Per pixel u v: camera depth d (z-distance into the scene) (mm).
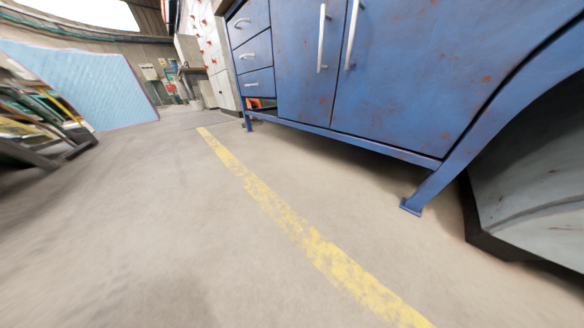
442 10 173
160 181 527
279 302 211
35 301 197
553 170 174
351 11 263
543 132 218
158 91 4707
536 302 181
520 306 177
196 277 242
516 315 170
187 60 2213
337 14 286
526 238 175
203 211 392
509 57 151
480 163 360
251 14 484
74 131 910
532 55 146
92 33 3148
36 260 249
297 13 354
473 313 172
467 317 169
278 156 701
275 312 198
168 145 899
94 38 3059
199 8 1108
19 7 2608
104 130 1471
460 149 234
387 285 222
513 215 186
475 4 152
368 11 242
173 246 295
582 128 180
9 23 2536
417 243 286
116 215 367
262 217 373
